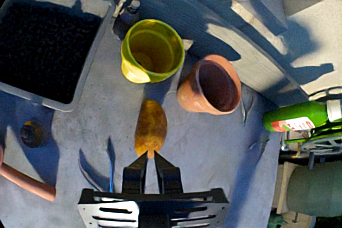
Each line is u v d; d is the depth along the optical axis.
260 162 0.526
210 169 0.422
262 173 0.526
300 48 0.429
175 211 0.161
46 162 0.247
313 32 0.354
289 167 1.526
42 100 0.194
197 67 0.317
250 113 0.530
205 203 0.159
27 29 0.228
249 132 0.515
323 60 0.433
